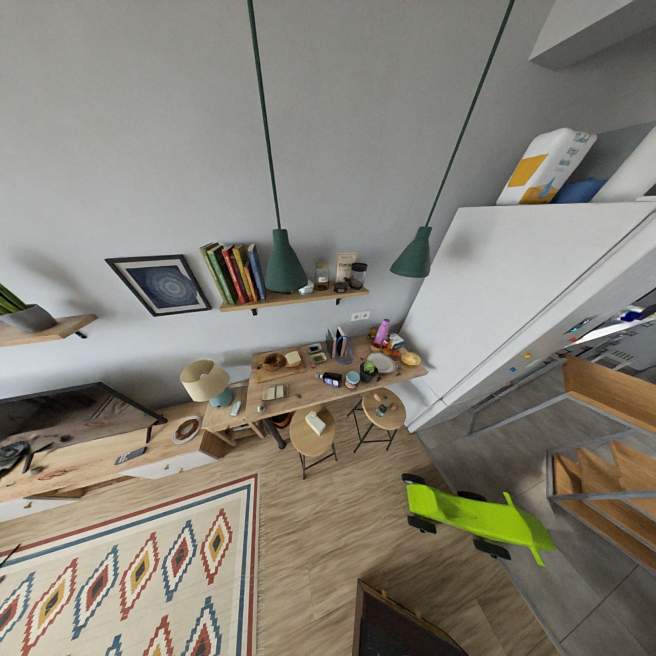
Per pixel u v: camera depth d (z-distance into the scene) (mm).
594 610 804
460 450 1407
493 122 666
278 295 779
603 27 455
